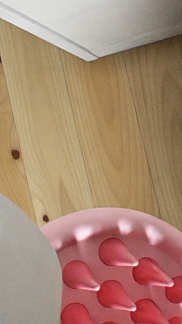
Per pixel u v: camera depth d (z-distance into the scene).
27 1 1.146
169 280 0.272
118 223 0.284
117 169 1.529
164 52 1.514
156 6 1.313
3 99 1.594
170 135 1.505
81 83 1.554
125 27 1.400
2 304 0.096
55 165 1.561
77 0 1.193
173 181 1.501
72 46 1.414
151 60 1.520
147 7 1.308
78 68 1.556
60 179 1.557
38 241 0.109
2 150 1.590
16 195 1.579
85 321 0.272
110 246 0.284
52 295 0.100
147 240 0.292
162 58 1.515
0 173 1.589
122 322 0.292
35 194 1.569
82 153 1.554
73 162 1.552
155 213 1.507
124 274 0.291
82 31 1.366
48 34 1.306
